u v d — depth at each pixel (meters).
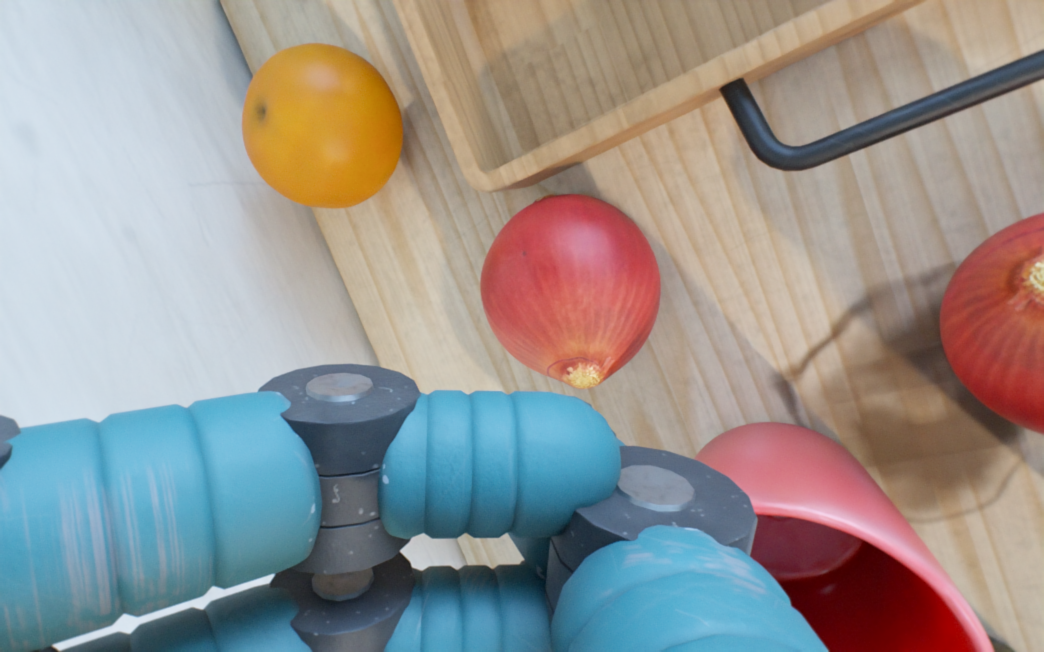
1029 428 0.175
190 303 0.251
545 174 0.240
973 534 0.236
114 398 0.214
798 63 0.216
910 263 0.220
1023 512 0.227
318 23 0.290
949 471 0.233
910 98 0.206
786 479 0.183
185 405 0.236
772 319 0.244
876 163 0.215
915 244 0.217
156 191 0.252
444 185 0.287
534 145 0.256
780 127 0.224
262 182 0.306
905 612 0.208
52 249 0.211
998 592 0.239
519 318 0.210
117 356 0.219
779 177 0.229
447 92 0.227
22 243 0.203
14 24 0.222
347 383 0.060
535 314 0.206
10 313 0.194
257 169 0.254
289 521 0.050
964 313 0.173
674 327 0.262
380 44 0.280
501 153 0.254
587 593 0.052
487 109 0.254
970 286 0.172
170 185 0.259
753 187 0.233
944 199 0.210
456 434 0.056
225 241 0.275
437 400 0.059
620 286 0.203
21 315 0.197
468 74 0.248
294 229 0.316
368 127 0.243
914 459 0.237
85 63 0.242
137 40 0.266
